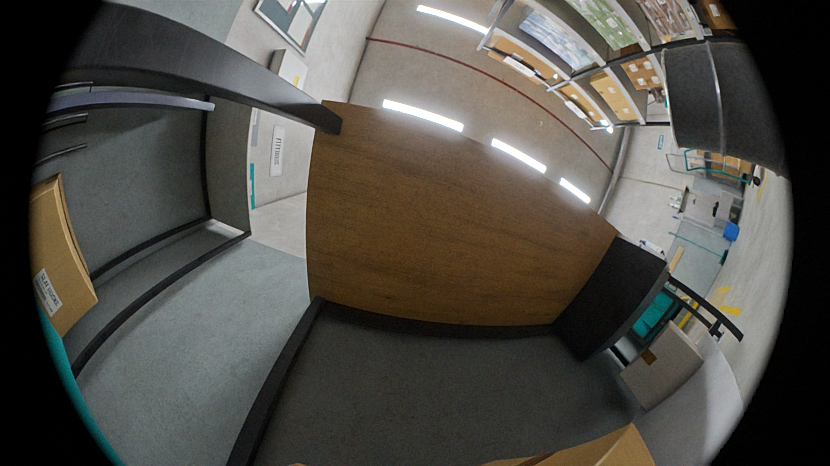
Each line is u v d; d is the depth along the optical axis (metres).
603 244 0.455
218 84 0.054
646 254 0.285
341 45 1.135
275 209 1.086
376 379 0.352
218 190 0.545
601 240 0.446
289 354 0.284
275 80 0.106
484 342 0.558
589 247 0.455
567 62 0.757
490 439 0.215
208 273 0.387
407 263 0.443
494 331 0.558
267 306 0.424
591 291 0.497
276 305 0.445
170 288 0.231
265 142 0.894
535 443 0.176
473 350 0.515
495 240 0.423
